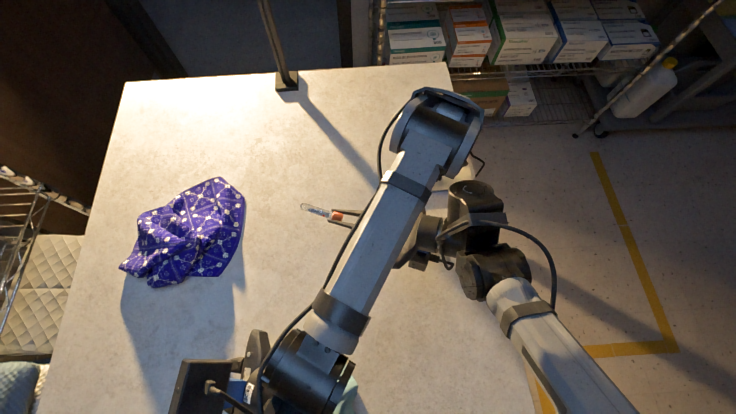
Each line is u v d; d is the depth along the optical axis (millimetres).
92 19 1184
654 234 1489
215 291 617
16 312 790
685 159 1650
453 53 1191
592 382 256
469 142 316
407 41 1164
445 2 1413
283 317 599
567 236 1484
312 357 272
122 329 590
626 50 1218
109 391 551
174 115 784
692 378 1254
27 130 930
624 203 1551
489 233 412
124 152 742
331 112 788
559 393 258
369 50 1581
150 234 609
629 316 1345
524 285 341
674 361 1278
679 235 1487
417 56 1188
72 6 1101
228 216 658
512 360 570
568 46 1188
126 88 818
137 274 599
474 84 1406
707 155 1660
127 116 783
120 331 589
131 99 804
